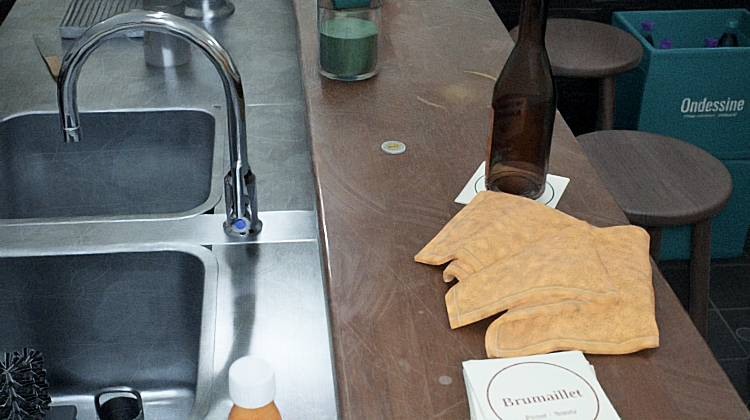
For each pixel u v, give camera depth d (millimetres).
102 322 1266
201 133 1595
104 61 1739
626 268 809
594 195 962
